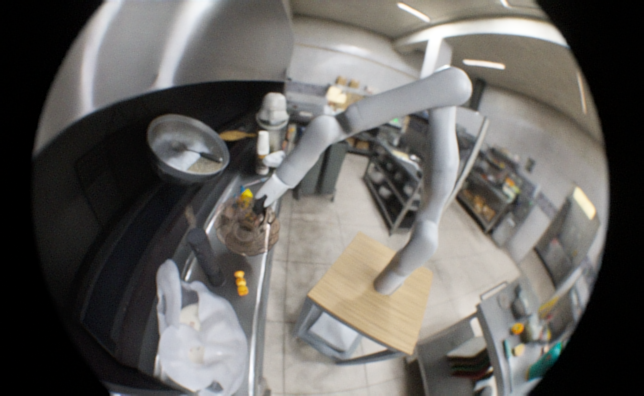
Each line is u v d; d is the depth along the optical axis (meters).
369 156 3.155
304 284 1.441
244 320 0.371
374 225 2.289
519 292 0.508
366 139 4.373
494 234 2.439
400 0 1.321
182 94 0.652
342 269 0.662
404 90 0.294
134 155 0.428
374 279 0.638
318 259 1.699
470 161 1.507
